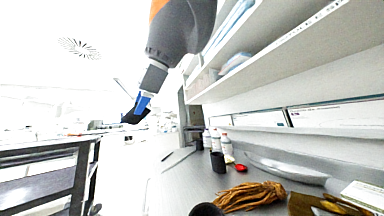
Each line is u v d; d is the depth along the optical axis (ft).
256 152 1.598
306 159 1.071
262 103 1.536
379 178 0.724
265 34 1.070
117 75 7.950
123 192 3.906
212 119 2.476
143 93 0.744
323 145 0.990
